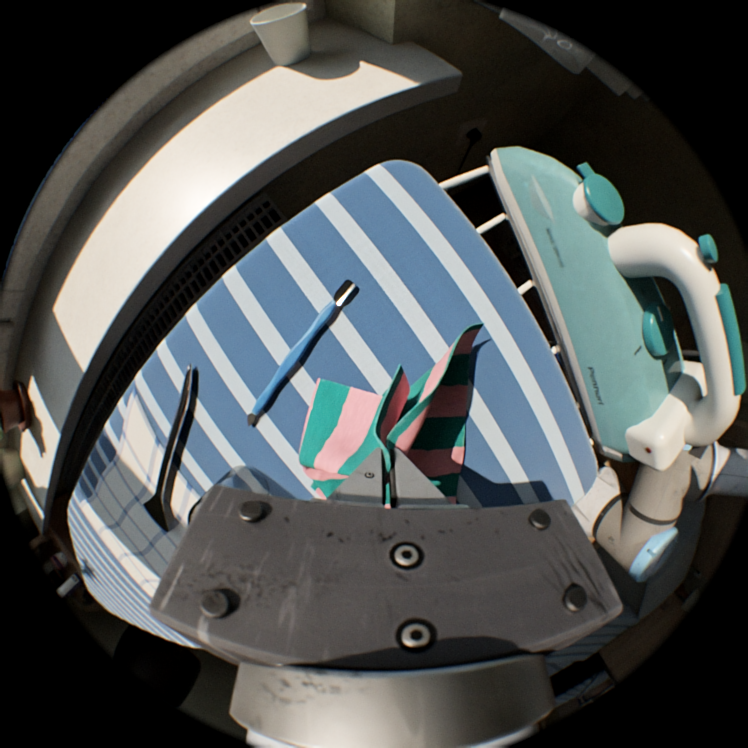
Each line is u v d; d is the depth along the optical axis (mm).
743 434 355
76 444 373
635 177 467
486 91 327
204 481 205
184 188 195
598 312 150
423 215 178
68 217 177
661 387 140
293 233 179
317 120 188
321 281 184
